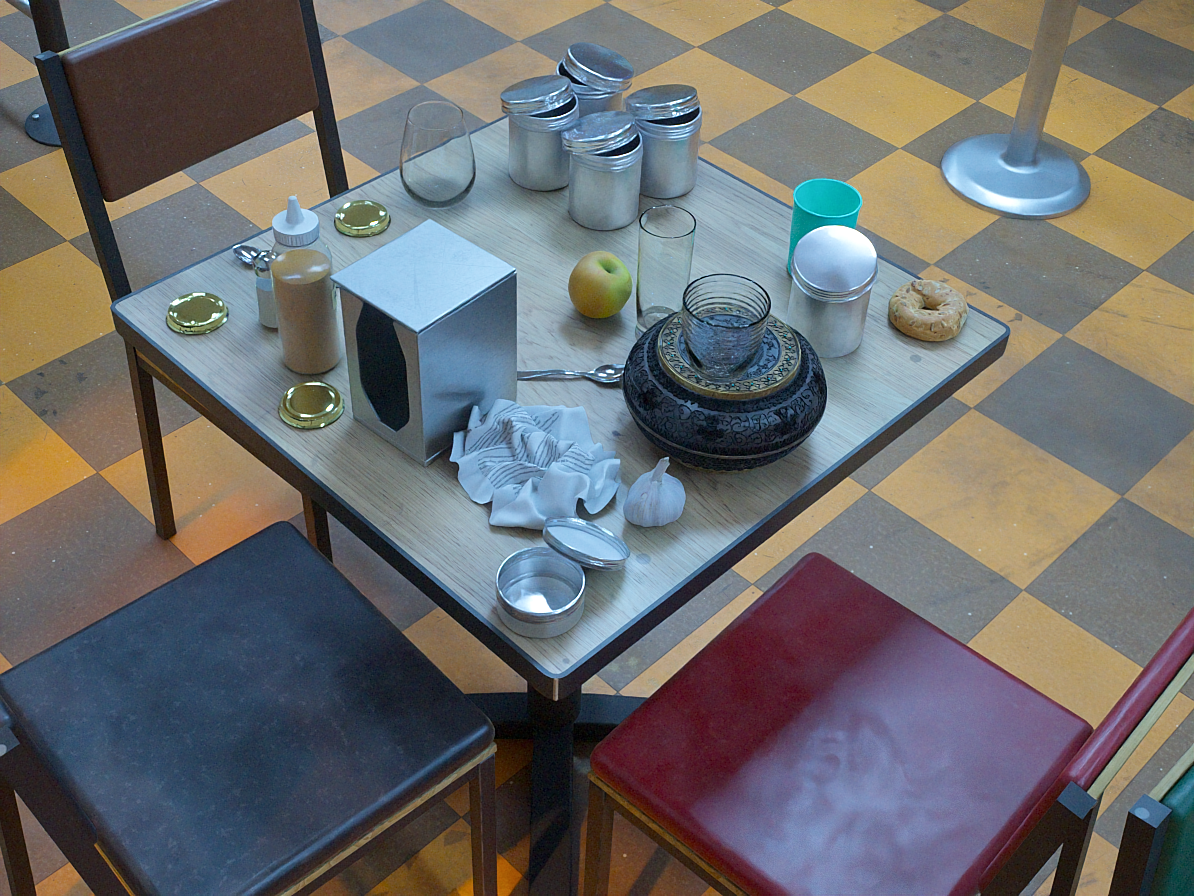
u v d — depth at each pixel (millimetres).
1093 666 2235
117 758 1508
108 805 1468
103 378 2632
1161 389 2712
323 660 1608
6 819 1689
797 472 1442
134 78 1874
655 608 1311
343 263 1661
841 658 1635
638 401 1402
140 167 1930
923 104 3425
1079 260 2997
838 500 2473
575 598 1313
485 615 1297
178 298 1589
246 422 1465
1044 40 2965
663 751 1538
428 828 1992
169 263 2883
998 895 1178
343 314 1382
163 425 2549
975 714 1586
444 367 1371
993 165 3173
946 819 1490
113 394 2602
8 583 2279
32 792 1114
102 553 2330
